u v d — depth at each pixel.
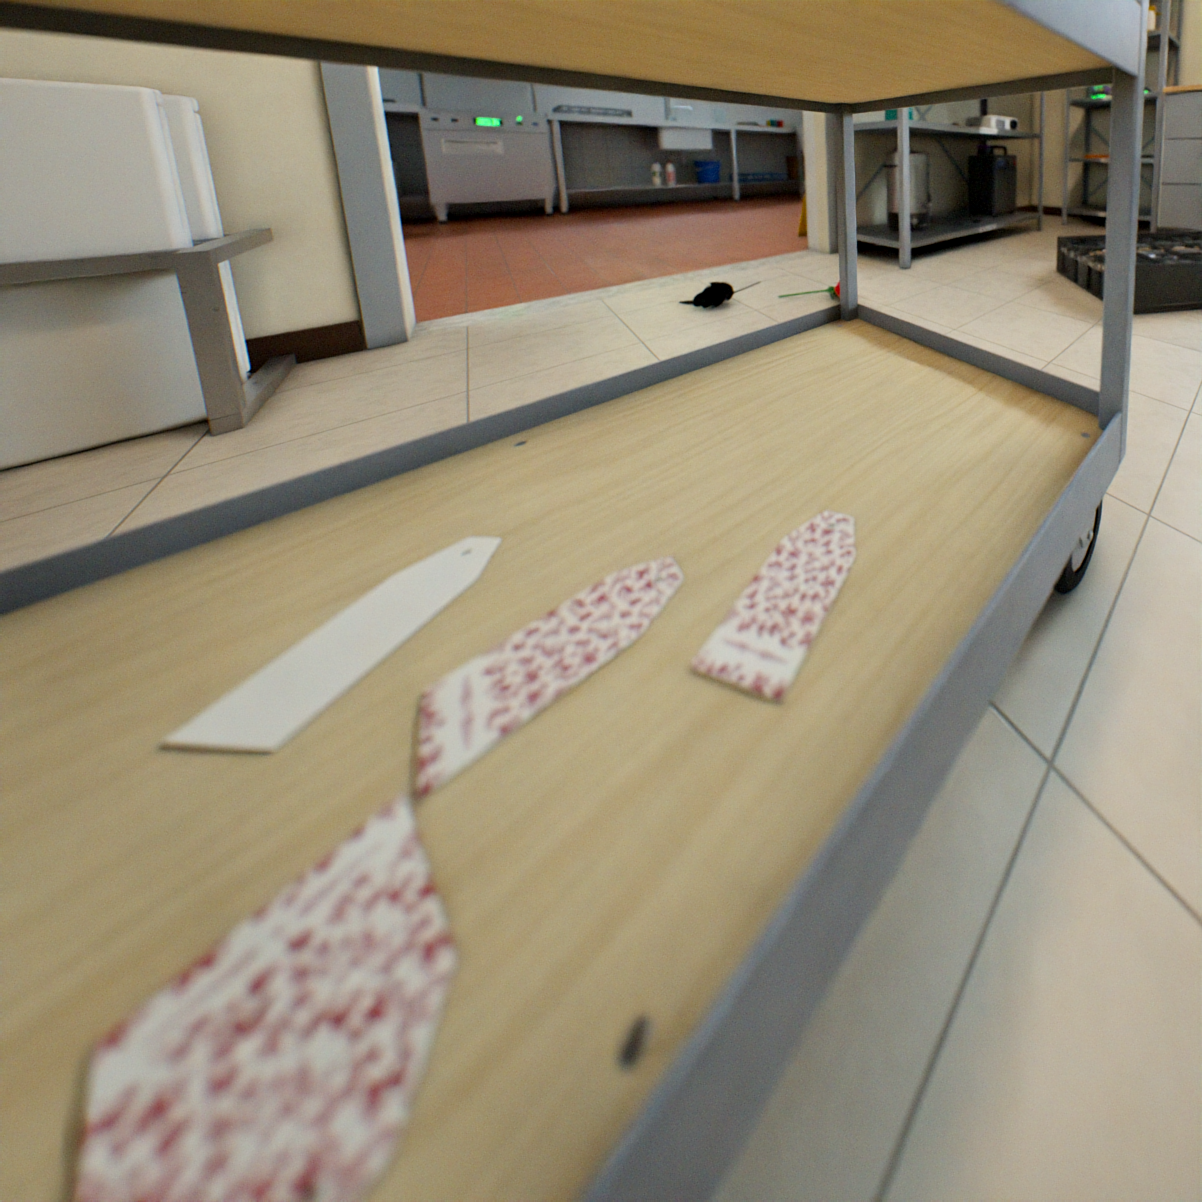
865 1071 0.217
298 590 0.271
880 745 0.199
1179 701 0.366
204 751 0.197
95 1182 0.114
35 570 0.262
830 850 0.153
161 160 0.707
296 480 0.331
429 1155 0.117
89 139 0.662
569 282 1.610
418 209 3.370
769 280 1.639
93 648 0.239
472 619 0.254
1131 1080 0.215
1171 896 0.269
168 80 0.838
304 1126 0.120
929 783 0.199
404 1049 0.131
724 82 0.503
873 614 0.257
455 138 3.024
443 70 0.373
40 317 0.645
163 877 0.162
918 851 0.286
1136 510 0.565
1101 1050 0.223
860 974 0.243
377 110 1.070
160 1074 0.127
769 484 0.359
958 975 0.243
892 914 0.263
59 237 0.651
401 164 3.290
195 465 0.647
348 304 1.019
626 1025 0.135
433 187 2.961
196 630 0.248
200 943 0.149
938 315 1.272
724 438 0.419
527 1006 0.138
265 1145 0.118
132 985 0.141
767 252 2.133
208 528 0.304
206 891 0.159
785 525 0.319
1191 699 0.367
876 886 0.174
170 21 0.282
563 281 1.623
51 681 0.223
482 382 0.888
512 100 3.674
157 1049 0.131
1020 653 0.401
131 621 0.252
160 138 0.706
